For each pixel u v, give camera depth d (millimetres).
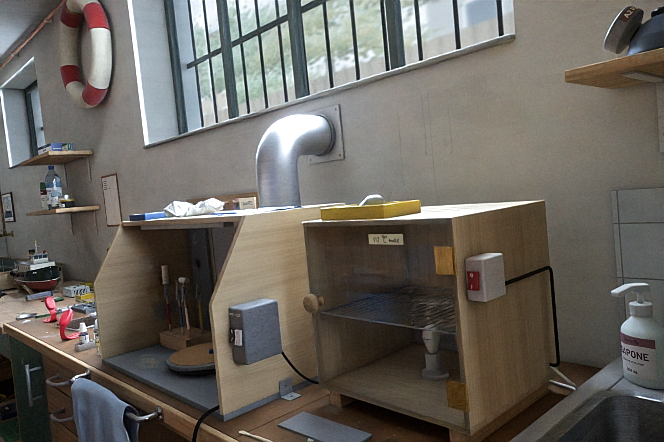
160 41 2462
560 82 1023
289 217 1048
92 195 2956
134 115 2446
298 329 1056
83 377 1335
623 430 799
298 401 995
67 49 2784
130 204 2589
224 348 940
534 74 1058
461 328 729
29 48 3504
